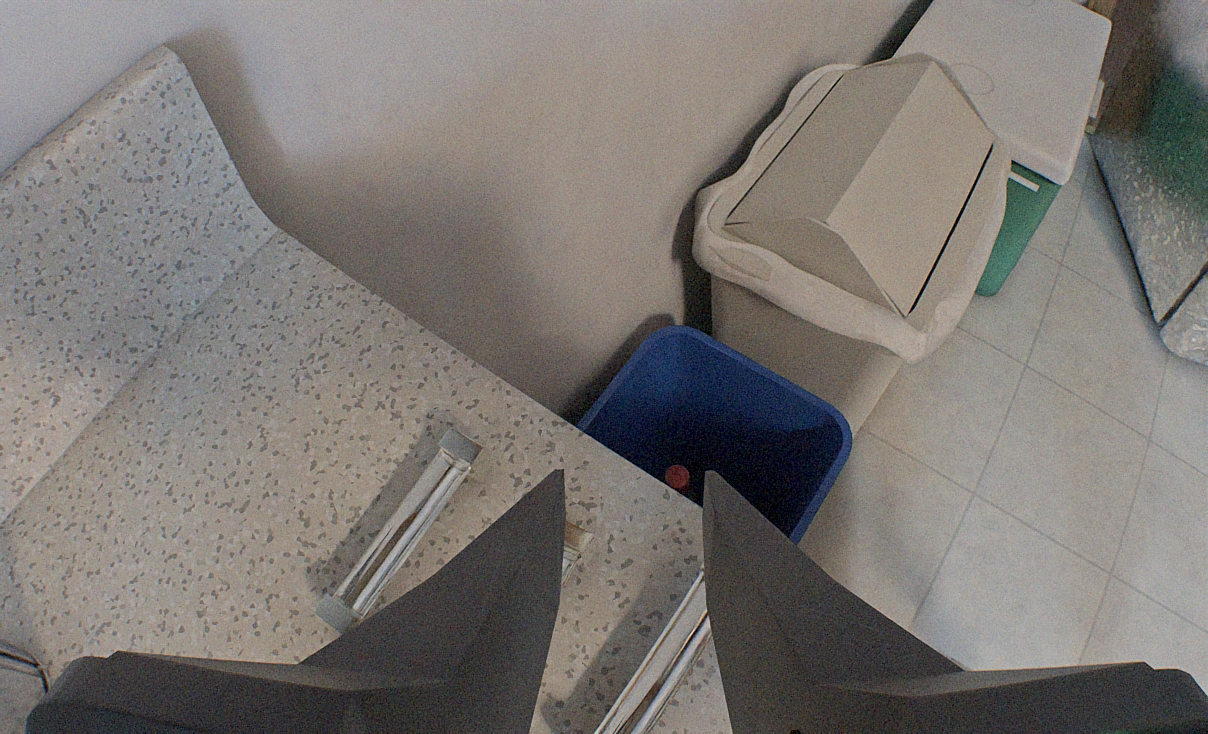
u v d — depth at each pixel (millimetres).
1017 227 1236
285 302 316
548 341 744
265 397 290
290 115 353
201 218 312
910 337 734
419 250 502
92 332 282
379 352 300
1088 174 1617
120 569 249
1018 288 1432
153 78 257
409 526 249
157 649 232
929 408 1293
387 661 71
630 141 687
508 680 88
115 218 270
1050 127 1130
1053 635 1052
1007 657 1042
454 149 482
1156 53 1288
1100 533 1139
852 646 74
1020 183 1158
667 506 262
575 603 244
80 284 267
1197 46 1145
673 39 658
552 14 495
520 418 282
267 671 55
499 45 466
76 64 239
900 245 764
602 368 906
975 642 1061
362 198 430
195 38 282
